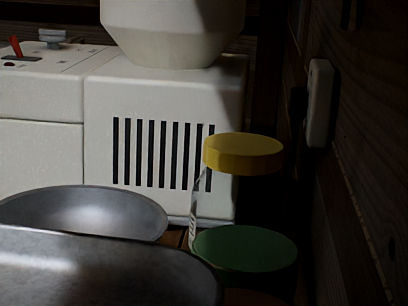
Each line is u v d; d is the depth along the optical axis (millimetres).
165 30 745
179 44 764
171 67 801
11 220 677
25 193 698
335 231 544
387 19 409
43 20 2131
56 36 918
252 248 422
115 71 773
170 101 736
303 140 987
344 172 531
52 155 776
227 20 771
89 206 726
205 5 745
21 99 758
